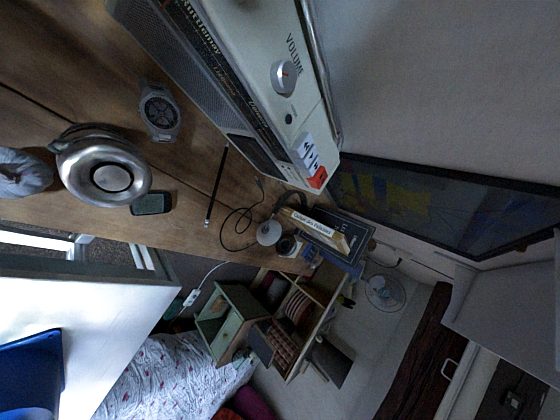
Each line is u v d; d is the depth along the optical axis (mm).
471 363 690
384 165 340
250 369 1709
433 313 935
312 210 668
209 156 314
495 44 146
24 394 177
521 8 125
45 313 210
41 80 169
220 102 206
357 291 1681
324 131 246
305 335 1730
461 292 575
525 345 286
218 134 311
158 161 262
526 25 130
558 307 231
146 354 938
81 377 268
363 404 1319
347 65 227
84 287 228
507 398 638
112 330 274
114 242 844
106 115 208
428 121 234
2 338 192
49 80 173
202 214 348
